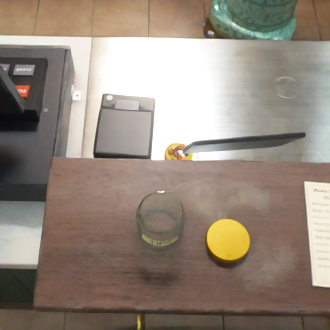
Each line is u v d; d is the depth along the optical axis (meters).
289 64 1.332
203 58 1.340
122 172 0.917
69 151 1.193
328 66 1.330
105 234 0.857
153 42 1.367
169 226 0.865
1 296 1.686
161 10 2.673
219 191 0.899
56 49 1.215
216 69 1.322
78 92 1.277
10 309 1.883
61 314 1.876
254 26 2.220
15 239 1.081
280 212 0.880
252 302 0.801
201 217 0.874
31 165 1.054
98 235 0.856
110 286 0.812
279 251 0.844
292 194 0.897
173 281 0.817
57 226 0.863
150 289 0.810
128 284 0.814
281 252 0.843
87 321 1.864
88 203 0.886
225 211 0.880
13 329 1.847
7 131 1.096
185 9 2.678
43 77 1.142
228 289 0.811
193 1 2.708
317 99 1.275
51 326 1.854
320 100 1.274
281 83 1.300
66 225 0.865
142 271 0.825
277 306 0.798
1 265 1.063
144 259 0.835
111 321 1.865
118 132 1.073
